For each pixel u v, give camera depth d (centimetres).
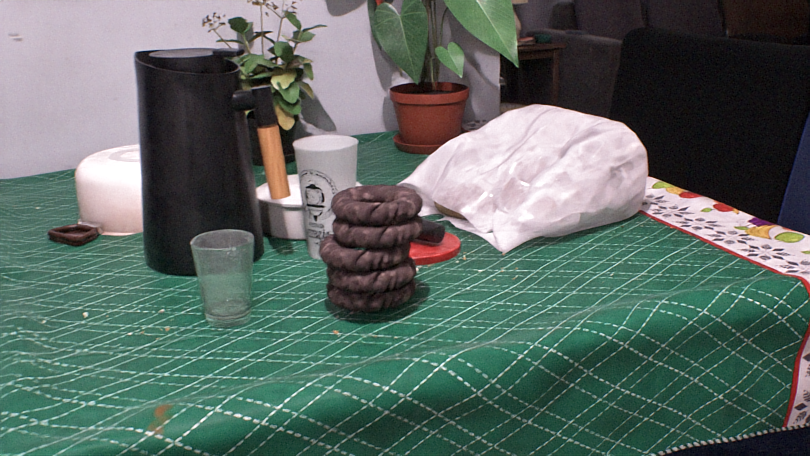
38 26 164.3
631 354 100.8
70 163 172.5
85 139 172.5
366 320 103.7
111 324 104.3
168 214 116.4
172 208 116.0
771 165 162.9
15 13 162.3
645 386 103.2
